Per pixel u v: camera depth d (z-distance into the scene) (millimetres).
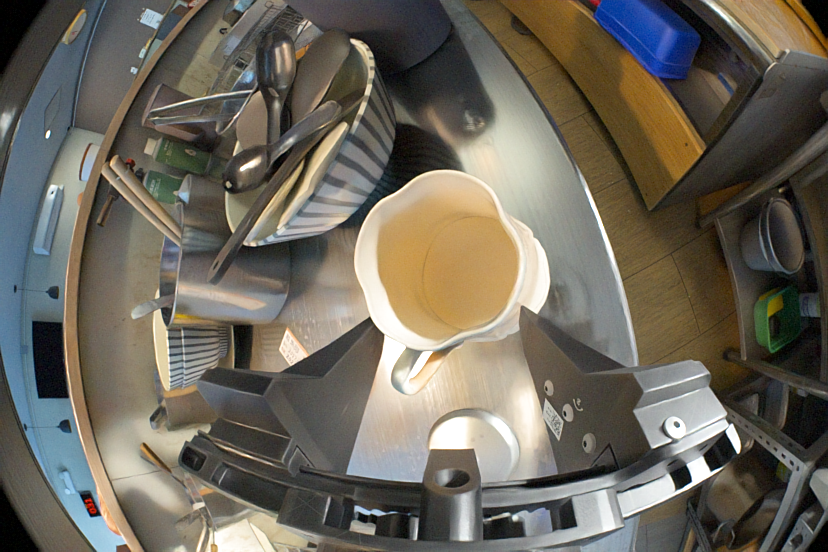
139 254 381
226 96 241
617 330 141
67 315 182
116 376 273
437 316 163
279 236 158
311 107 176
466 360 185
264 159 207
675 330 649
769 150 209
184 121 228
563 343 83
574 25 465
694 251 625
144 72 314
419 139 216
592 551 116
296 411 61
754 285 396
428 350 96
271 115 189
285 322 282
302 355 264
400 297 133
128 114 323
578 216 156
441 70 211
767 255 298
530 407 162
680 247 655
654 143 442
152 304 202
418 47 202
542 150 168
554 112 881
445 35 203
